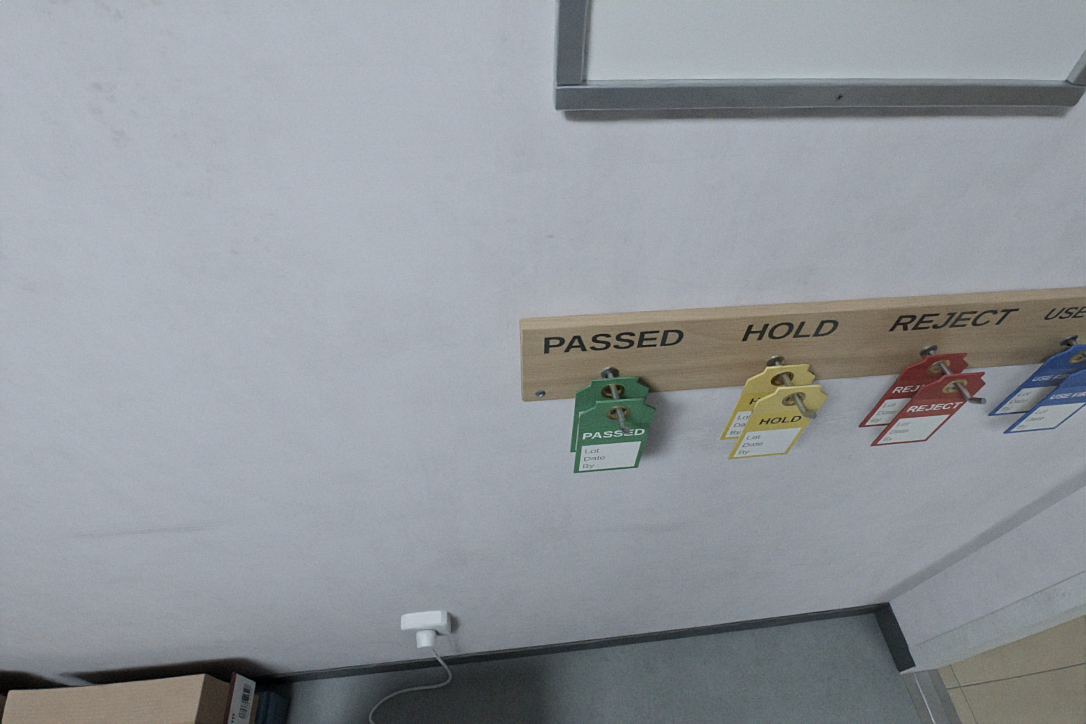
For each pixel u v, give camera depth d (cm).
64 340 40.2
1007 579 107.9
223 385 46.2
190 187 32.1
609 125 32.3
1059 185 39.6
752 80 30.3
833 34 29.0
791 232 40.3
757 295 45.2
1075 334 52.6
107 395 45.4
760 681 138.3
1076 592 93.5
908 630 137.0
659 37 28.2
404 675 136.0
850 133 34.4
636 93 29.7
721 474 70.7
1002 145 36.4
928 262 44.4
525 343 44.3
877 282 45.6
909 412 51.5
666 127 32.8
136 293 37.6
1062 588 96.1
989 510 95.3
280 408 49.5
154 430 49.9
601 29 27.5
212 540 68.9
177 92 28.0
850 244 41.9
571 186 35.2
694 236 39.6
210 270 36.9
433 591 93.6
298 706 130.9
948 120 34.5
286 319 41.2
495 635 121.9
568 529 79.0
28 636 90.5
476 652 132.8
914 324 48.3
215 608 88.6
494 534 77.3
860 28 28.9
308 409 50.1
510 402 52.9
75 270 35.6
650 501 74.7
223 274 37.3
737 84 30.0
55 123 28.3
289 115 29.6
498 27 27.5
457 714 131.4
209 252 35.8
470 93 29.9
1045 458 79.9
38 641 93.0
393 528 72.1
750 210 38.3
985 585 113.3
